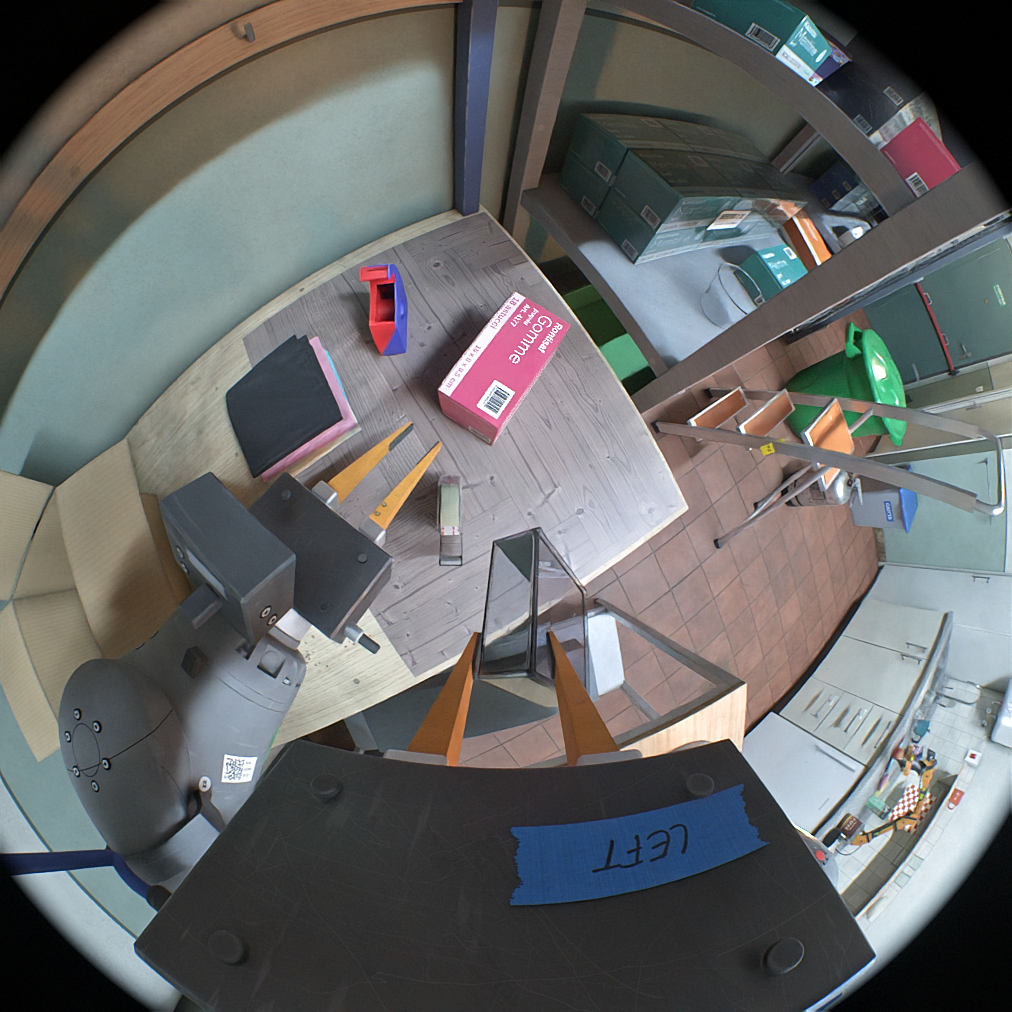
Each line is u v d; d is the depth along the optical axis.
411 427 0.297
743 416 1.427
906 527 1.032
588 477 0.428
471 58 0.143
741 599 1.406
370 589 0.210
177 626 0.138
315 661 0.398
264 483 0.398
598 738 0.085
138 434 0.377
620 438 0.433
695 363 0.344
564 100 0.252
